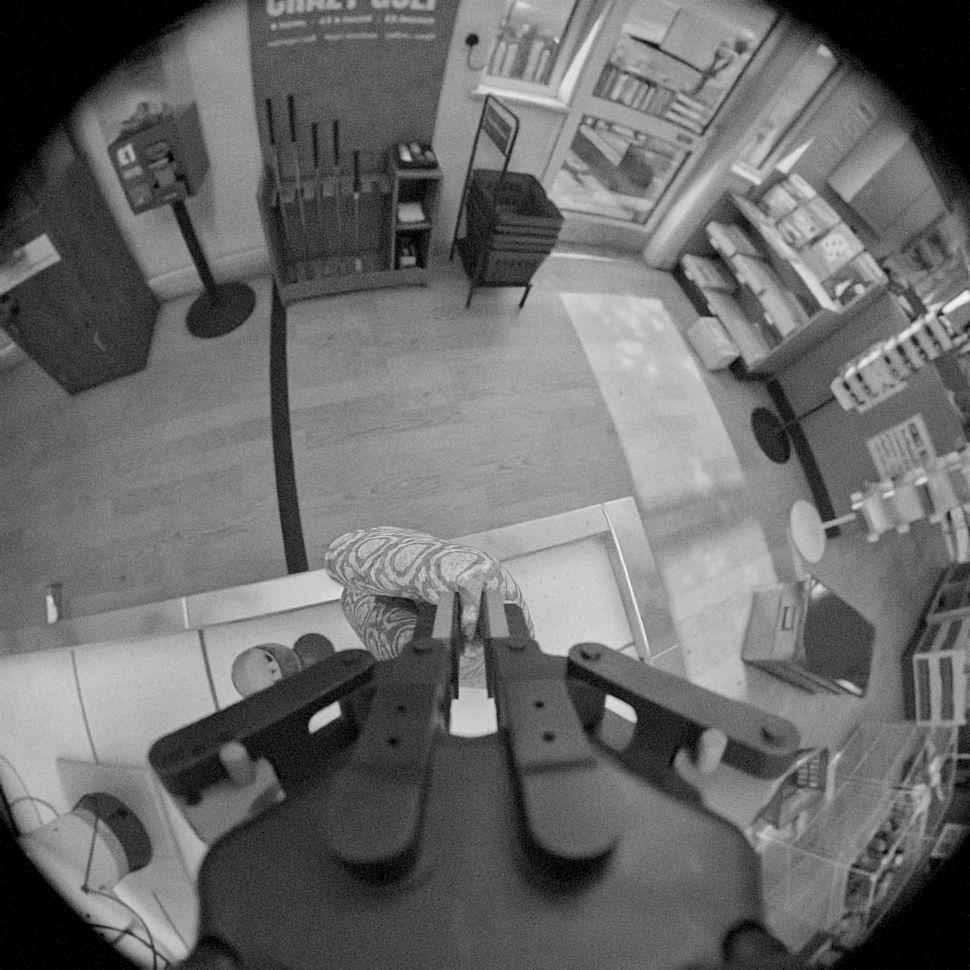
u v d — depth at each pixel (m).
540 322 1.804
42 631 0.345
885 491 1.279
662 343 1.990
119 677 0.402
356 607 0.277
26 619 0.823
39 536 0.938
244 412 1.334
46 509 0.977
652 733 0.069
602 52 0.800
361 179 1.193
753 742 0.052
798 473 1.997
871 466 1.550
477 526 1.420
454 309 1.708
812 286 1.399
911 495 1.140
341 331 1.538
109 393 1.192
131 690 0.403
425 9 0.568
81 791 0.294
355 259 1.613
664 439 1.761
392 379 1.521
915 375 1.159
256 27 0.439
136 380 1.244
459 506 1.426
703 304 2.136
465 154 1.262
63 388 1.056
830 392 1.718
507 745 0.061
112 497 1.096
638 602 0.604
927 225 1.320
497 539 0.582
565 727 0.058
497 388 1.620
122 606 1.004
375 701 0.065
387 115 0.979
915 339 0.945
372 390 1.486
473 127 1.132
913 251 1.787
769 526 1.789
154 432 1.213
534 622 0.592
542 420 1.622
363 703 0.083
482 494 1.461
